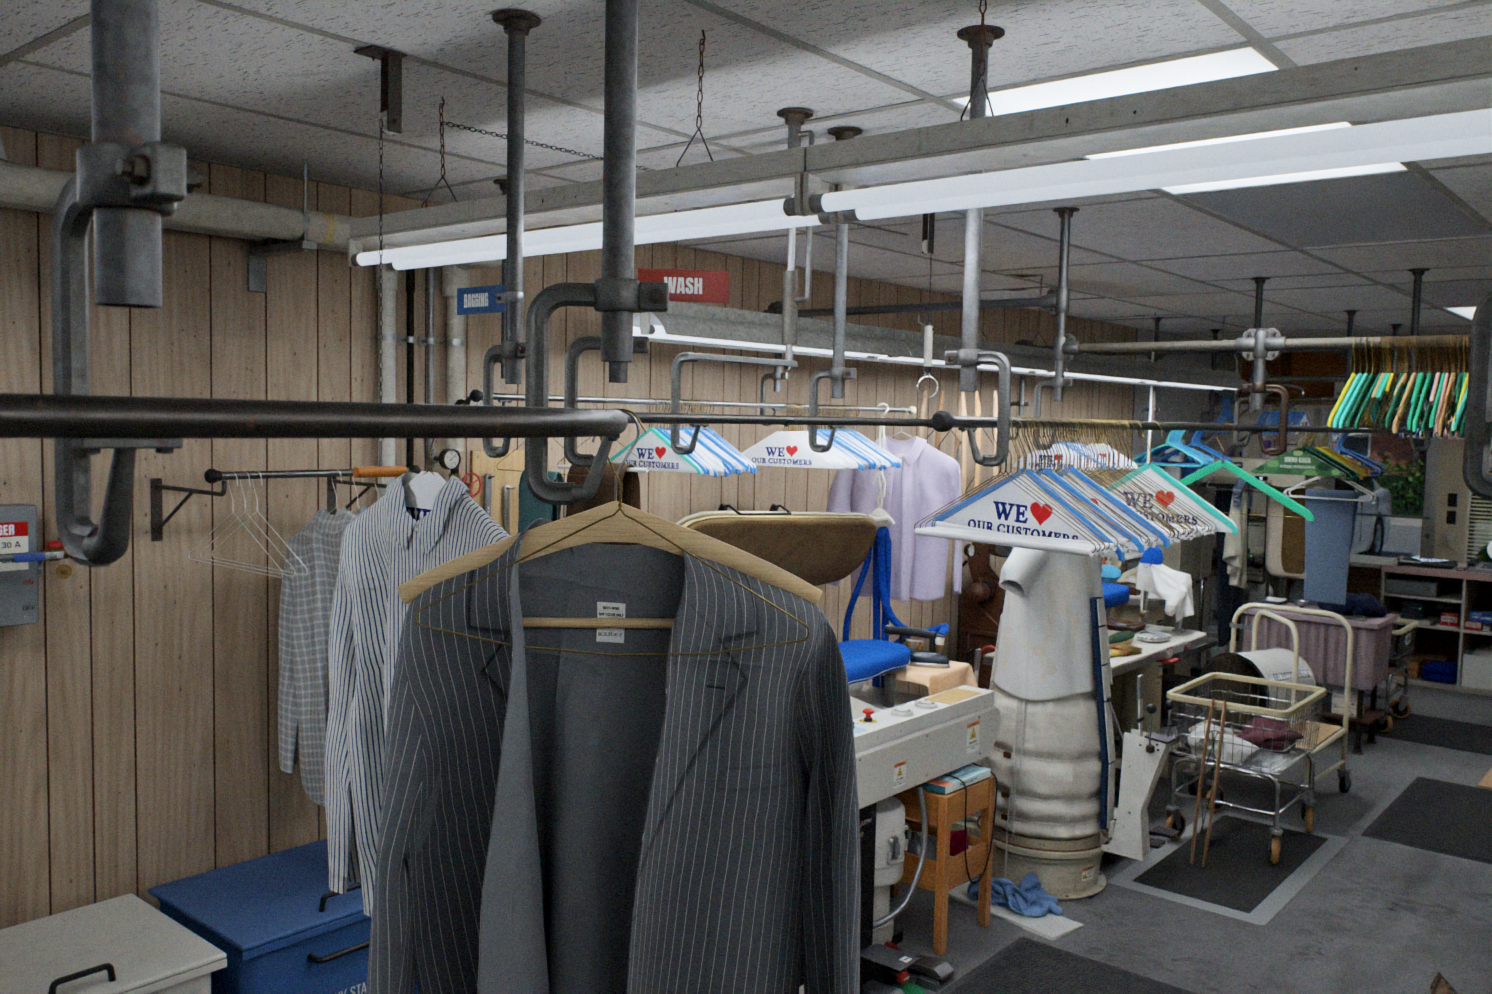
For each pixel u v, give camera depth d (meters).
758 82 2.243
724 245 4.386
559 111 2.492
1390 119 2.402
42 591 2.839
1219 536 7.812
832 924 1.328
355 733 1.937
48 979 2.528
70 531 0.572
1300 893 4.739
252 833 3.283
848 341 3.834
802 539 4.258
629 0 0.973
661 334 3.262
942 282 5.411
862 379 5.385
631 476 3.528
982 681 5.867
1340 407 2.876
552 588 1.279
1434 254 4.203
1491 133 1.200
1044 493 2.070
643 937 1.243
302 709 3.117
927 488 4.784
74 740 2.915
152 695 3.052
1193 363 8.521
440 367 3.658
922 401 5.231
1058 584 4.595
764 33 1.942
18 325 2.766
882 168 1.687
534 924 1.224
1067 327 6.941
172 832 3.113
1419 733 7.263
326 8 1.874
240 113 2.562
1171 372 6.034
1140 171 1.428
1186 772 6.358
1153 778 4.578
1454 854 5.206
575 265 4.047
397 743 1.211
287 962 2.801
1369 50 1.967
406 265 2.549
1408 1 1.740
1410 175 2.937
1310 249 4.155
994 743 4.771
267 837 3.317
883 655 4.330
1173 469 7.882
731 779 1.270
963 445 5.081
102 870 2.984
